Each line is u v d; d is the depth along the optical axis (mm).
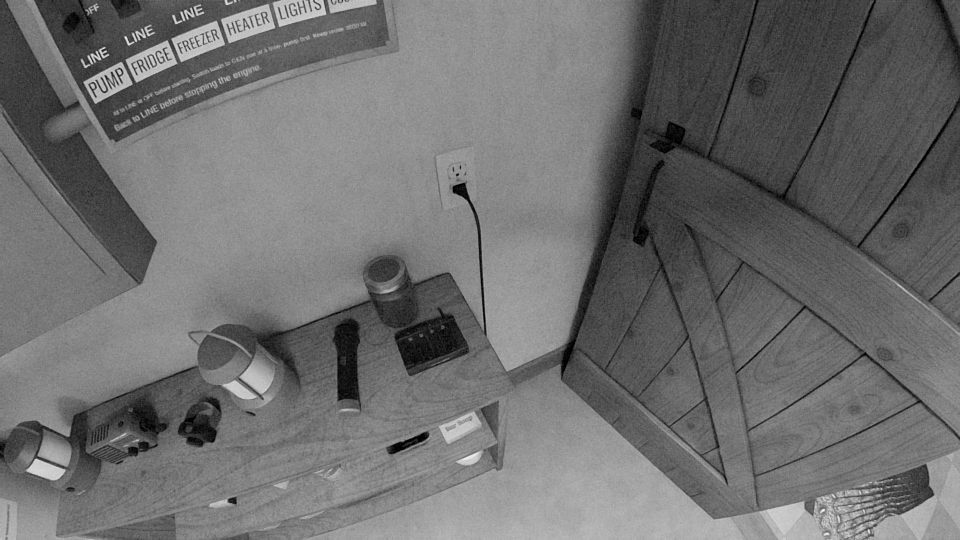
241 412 507
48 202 212
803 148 342
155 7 172
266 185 437
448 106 480
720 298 587
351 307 688
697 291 607
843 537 739
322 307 651
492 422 743
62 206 225
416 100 453
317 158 448
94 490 371
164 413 494
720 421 699
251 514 651
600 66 525
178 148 338
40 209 208
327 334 616
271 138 396
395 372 561
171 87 225
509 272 836
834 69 257
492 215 680
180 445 456
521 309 985
